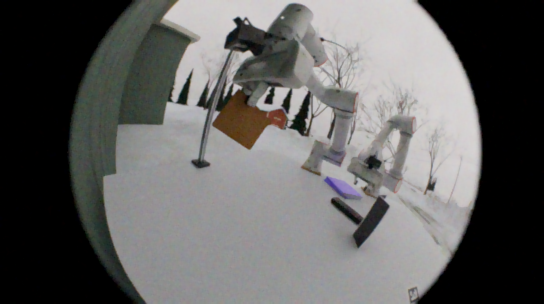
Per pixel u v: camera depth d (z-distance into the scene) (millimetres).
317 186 658
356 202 576
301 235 282
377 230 339
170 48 2138
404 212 551
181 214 212
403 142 541
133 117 2075
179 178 325
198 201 278
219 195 338
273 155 1015
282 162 903
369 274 146
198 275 108
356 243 265
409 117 481
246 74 223
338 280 147
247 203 352
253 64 215
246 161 689
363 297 84
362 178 509
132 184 184
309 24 183
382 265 163
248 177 516
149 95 2346
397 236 288
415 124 473
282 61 158
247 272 150
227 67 389
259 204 367
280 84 195
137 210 141
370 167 482
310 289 130
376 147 521
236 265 157
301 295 117
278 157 1005
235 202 336
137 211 139
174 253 121
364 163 518
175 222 184
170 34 1788
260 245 221
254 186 462
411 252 168
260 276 148
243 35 134
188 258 129
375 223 236
